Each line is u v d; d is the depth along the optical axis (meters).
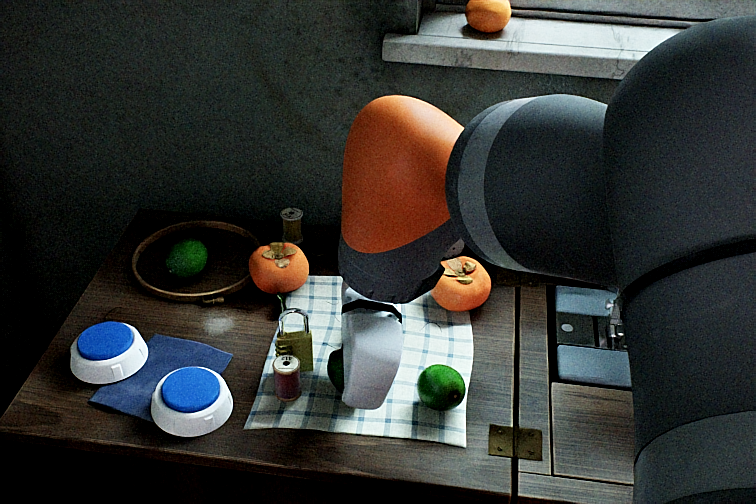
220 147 1.299
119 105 1.281
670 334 0.387
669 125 0.414
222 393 0.967
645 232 0.410
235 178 1.327
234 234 1.261
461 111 1.206
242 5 1.162
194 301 1.135
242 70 1.219
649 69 0.444
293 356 0.988
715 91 0.407
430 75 1.182
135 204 1.385
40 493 1.668
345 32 1.163
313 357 1.055
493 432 0.962
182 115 1.276
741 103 0.399
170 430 0.947
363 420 0.973
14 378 1.522
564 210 0.586
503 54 1.118
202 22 1.185
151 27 1.201
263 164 1.305
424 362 1.051
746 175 0.384
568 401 1.003
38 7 1.208
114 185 1.369
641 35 1.160
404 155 0.761
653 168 0.413
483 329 1.102
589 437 0.959
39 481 1.659
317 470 0.918
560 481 0.909
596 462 0.931
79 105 1.292
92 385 1.011
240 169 1.316
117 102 1.279
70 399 0.993
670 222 0.399
